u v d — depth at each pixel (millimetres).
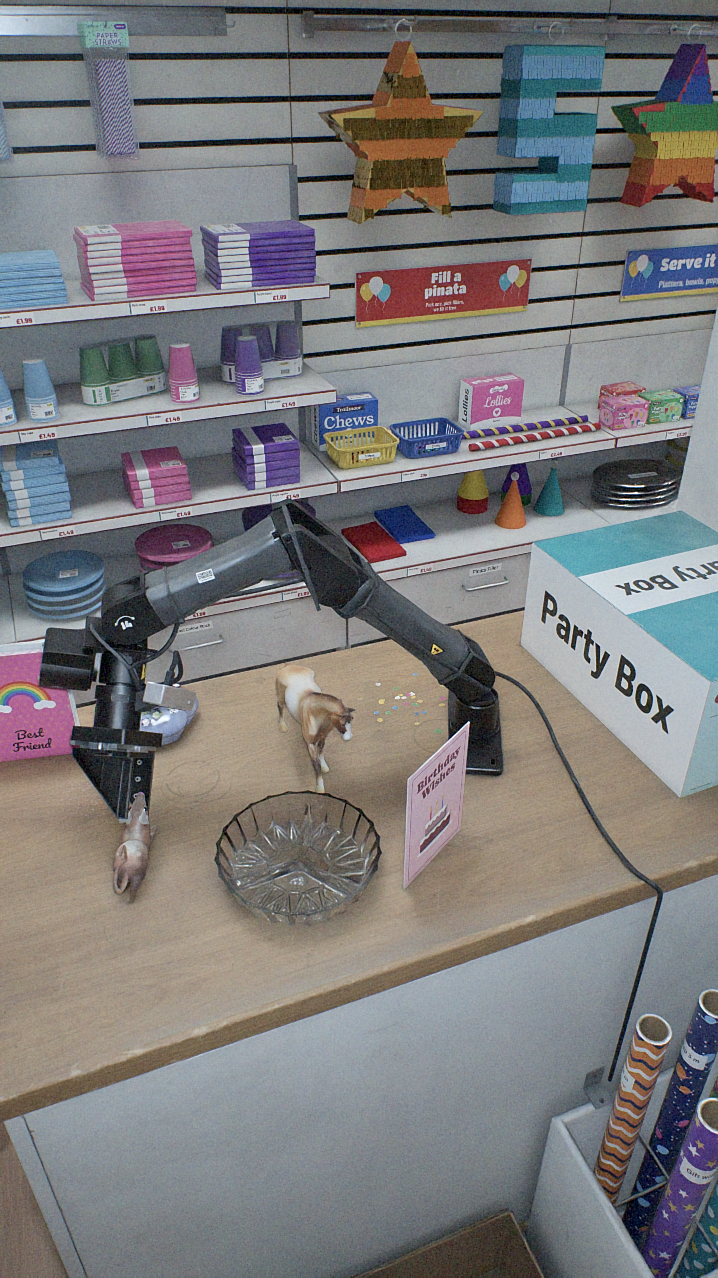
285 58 2375
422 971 1000
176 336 2645
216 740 1295
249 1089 998
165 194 2439
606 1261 1202
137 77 2276
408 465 2803
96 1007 935
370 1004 999
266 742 1291
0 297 2169
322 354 2853
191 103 2350
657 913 1096
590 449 2989
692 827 1151
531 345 3099
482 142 2680
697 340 3347
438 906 1046
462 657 1194
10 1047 896
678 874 1096
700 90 2644
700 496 1537
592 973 1148
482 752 1257
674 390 3168
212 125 2395
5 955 988
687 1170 1041
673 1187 1079
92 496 2610
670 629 1190
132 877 1047
